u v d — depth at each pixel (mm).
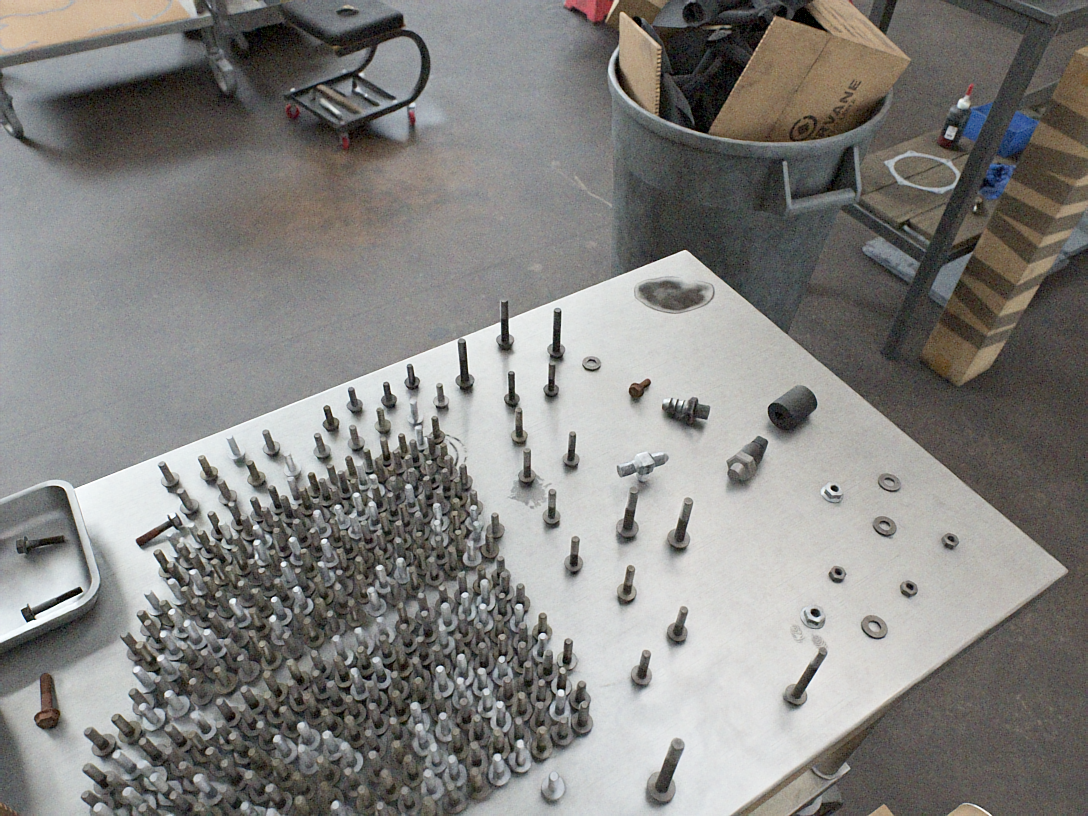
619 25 1650
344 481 777
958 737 1514
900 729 1522
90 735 602
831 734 644
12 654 681
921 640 700
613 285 1024
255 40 3518
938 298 2363
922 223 2005
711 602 722
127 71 3304
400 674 666
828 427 866
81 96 3155
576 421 867
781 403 844
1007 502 1884
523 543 762
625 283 1027
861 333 2276
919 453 843
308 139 2957
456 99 3179
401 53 3450
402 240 2546
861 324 2302
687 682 672
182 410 2046
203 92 3191
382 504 779
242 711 609
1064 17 1523
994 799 1440
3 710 649
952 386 2139
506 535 768
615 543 763
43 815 597
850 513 790
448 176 2801
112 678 668
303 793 601
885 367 2184
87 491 796
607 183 2784
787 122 1523
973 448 1994
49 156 2855
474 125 3042
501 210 2665
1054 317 2333
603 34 3606
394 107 2939
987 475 1937
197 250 2497
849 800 1436
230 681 660
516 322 974
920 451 845
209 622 695
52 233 2547
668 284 1026
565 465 825
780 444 849
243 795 601
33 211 2627
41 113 3060
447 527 765
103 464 1926
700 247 1626
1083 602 1709
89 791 574
